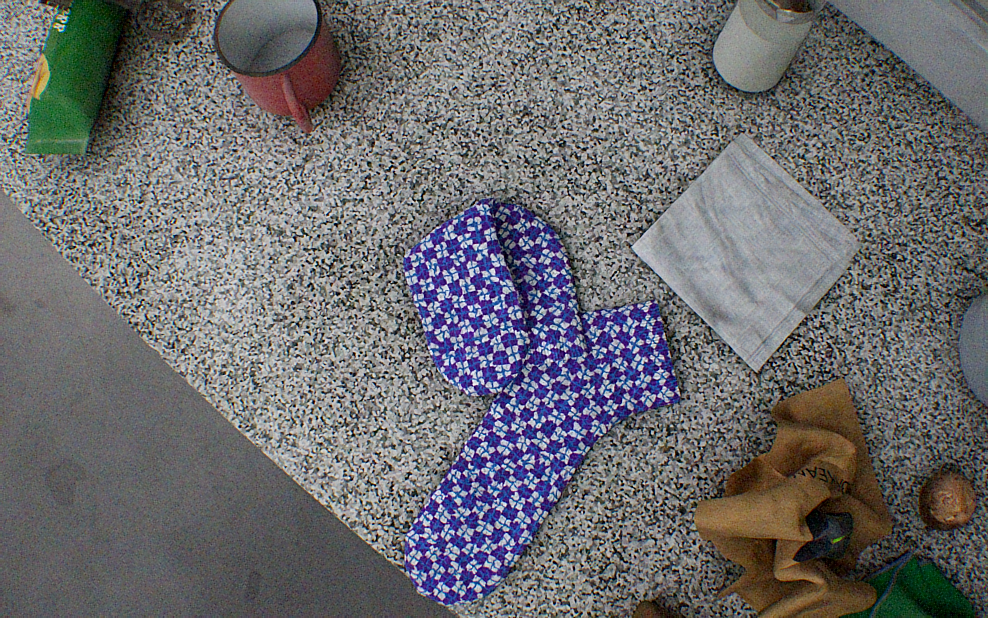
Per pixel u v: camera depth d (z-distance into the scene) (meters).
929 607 0.555
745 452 0.593
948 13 0.559
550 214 0.625
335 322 0.611
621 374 0.594
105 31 0.610
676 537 0.582
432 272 0.597
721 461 0.592
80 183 0.633
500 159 0.632
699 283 0.609
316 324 0.611
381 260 0.619
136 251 0.622
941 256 0.617
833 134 0.635
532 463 0.584
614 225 0.623
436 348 0.599
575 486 0.590
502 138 0.635
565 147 0.634
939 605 0.564
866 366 0.603
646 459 0.592
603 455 0.593
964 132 0.636
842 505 0.528
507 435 0.587
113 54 0.631
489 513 0.575
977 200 0.626
